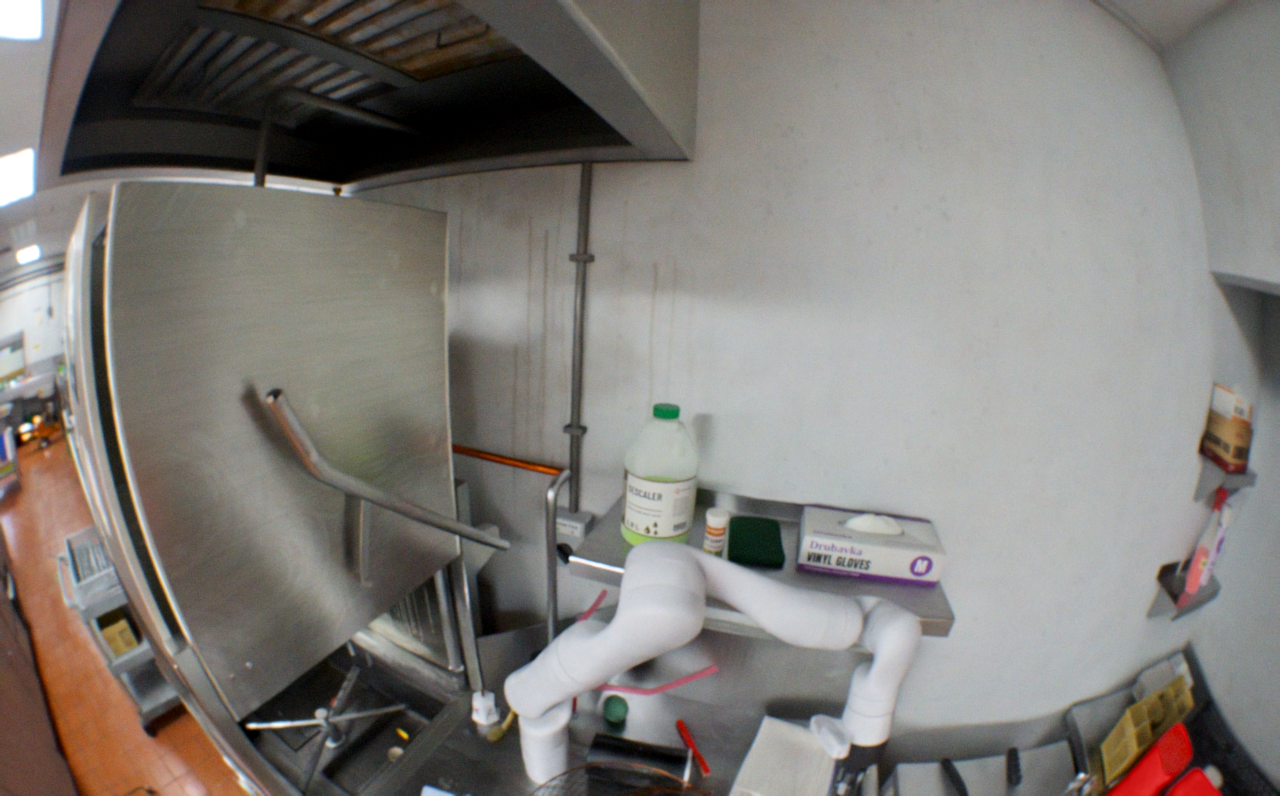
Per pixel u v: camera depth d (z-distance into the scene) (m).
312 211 0.473
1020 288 0.648
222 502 0.392
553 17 0.327
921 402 0.750
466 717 0.870
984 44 0.561
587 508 1.012
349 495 0.589
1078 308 0.606
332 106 0.640
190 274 0.333
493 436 1.059
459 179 0.966
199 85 0.463
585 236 0.873
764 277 0.804
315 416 0.524
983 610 0.758
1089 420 0.627
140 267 0.271
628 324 0.903
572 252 0.912
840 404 0.801
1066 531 0.670
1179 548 0.510
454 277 1.015
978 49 0.569
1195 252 0.416
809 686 0.877
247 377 0.422
